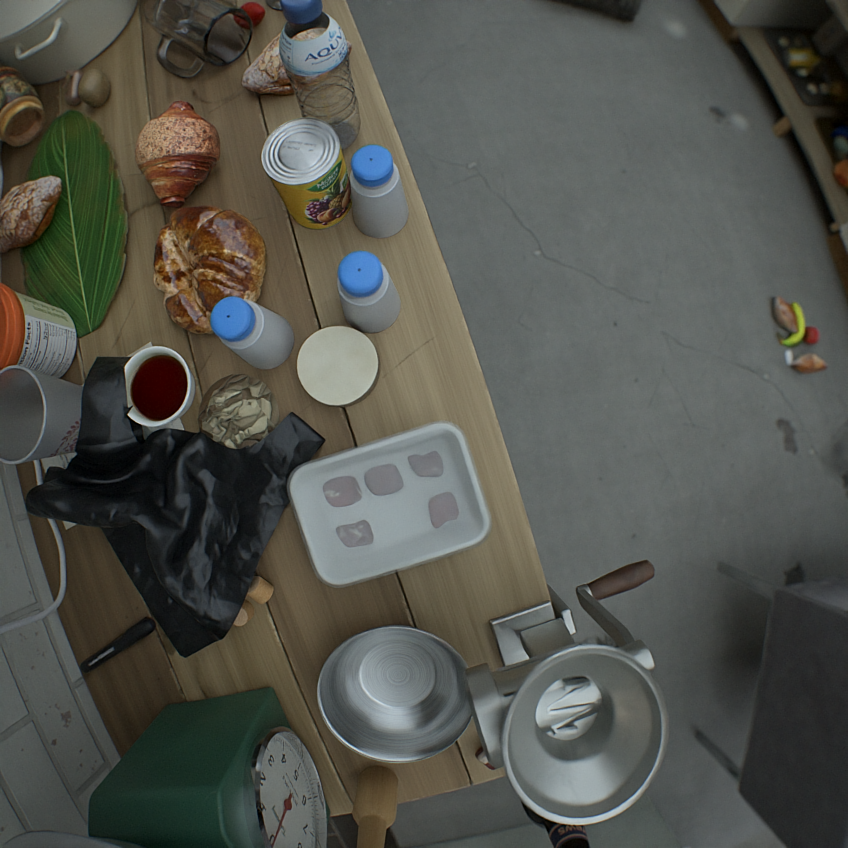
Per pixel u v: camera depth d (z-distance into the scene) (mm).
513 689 334
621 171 1397
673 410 1369
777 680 972
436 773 472
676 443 1365
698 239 1390
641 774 281
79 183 490
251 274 453
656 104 1409
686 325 1379
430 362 489
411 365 489
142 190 496
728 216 1394
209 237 435
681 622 1345
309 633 478
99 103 487
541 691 303
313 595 480
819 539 1354
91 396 404
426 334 490
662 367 1374
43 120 485
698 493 1360
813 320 1382
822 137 1273
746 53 1424
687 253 1388
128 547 478
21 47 417
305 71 352
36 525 481
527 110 1405
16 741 342
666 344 1376
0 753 317
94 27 461
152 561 417
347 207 482
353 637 424
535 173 1396
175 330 490
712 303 1382
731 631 1343
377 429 486
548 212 1391
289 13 297
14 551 446
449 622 479
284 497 465
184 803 292
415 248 493
